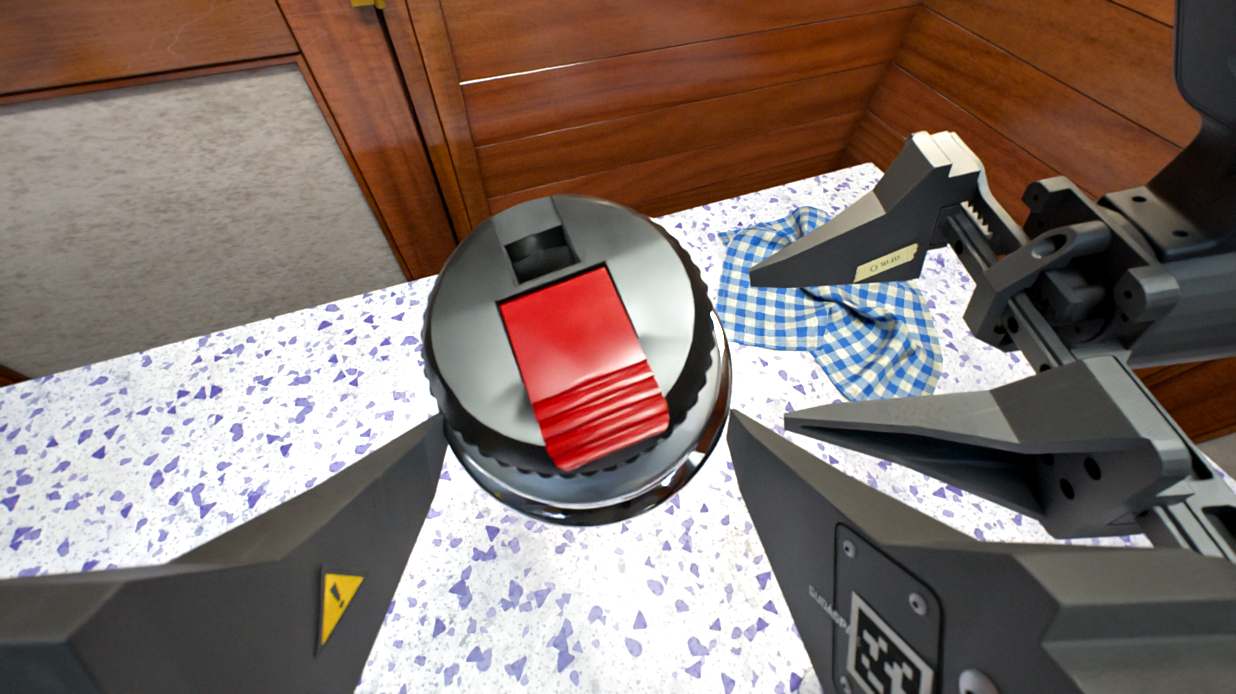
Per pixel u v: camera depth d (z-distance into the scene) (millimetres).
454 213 686
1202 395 605
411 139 587
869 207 186
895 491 450
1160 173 134
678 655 369
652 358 78
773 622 384
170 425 459
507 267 84
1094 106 594
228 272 639
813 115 848
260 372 495
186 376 489
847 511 78
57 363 643
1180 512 110
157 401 472
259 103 500
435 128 576
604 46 591
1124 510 114
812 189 709
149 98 460
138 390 478
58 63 409
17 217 493
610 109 667
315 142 554
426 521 418
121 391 477
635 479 101
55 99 433
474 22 511
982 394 129
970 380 526
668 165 799
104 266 567
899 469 463
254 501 422
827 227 191
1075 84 605
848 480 88
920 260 202
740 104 757
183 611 52
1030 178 683
